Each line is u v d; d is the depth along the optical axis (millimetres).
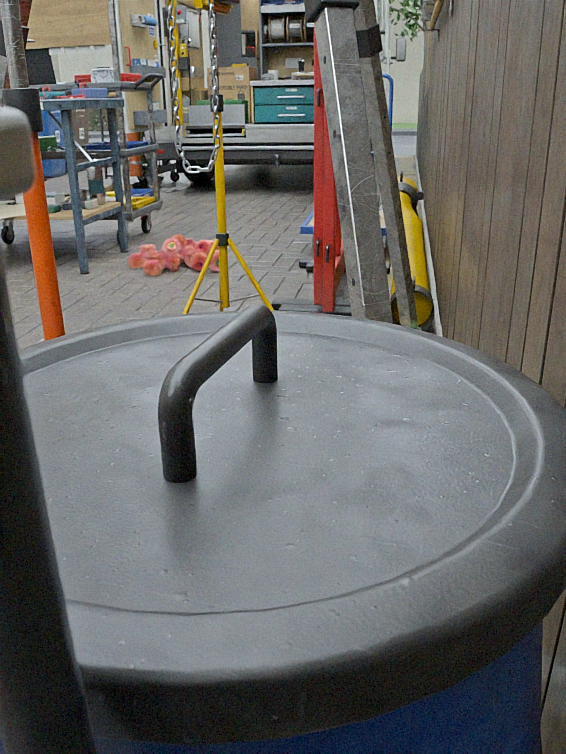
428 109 4621
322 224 2335
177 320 499
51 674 149
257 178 7001
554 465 295
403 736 243
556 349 614
